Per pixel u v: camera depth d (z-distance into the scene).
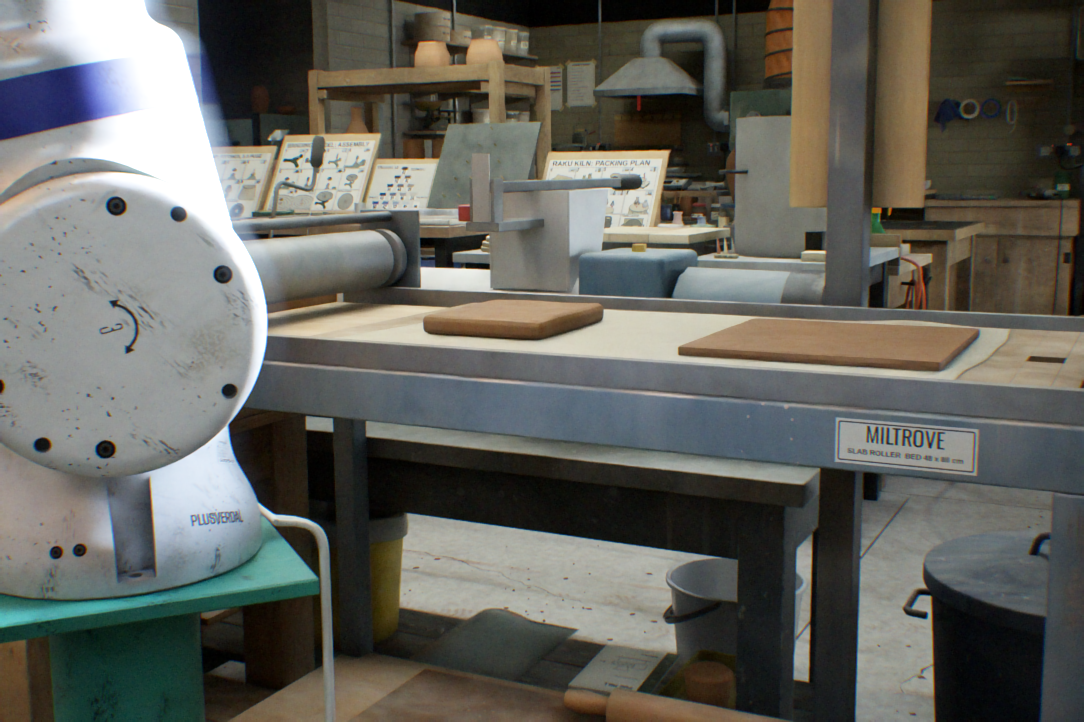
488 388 1.255
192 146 0.662
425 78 4.735
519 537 3.571
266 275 1.630
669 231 3.656
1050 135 7.222
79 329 0.611
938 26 7.422
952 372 1.189
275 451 2.000
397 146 7.290
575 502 1.937
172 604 0.795
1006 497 3.950
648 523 1.884
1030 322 1.509
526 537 3.571
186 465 0.832
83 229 0.606
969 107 7.386
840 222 1.650
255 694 2.045
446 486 2.045
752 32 7.943
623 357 1.209
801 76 1.696
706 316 1.645
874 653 2.703
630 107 8.396
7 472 0.817
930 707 2.432
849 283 1.655
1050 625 1.035
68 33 0.610
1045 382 1.138
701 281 1.946
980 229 5.990
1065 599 1.026
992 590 1.710
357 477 2.010
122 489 0.808
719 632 2.365
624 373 1.197
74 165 0.608
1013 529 3.605
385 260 1.875
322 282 1.746
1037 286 6.839
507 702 1.850
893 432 1.072
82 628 0.773
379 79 4.830
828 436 1.100
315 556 2.367
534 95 4.944
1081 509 1.011
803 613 2.947
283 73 9.683
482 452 1.953
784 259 3.407
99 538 0.793
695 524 1.848
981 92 7.363
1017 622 1.650
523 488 1.977
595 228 2.115
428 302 1.905
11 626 0.755
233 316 0.636
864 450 1.086
